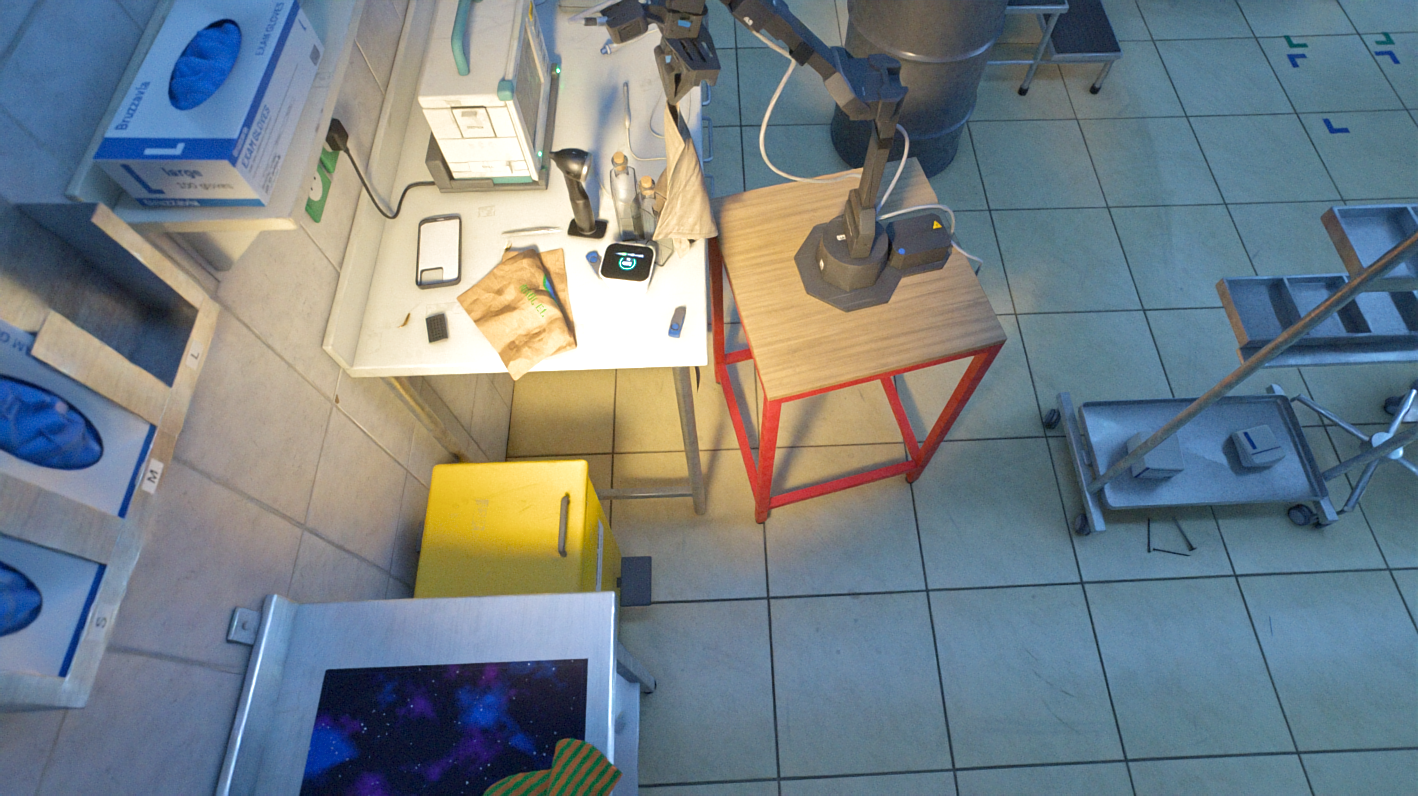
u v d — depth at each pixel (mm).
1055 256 2425
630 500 2029
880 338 1362
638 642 1857
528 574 1327
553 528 1367
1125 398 2187
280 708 958
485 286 1255
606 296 1258
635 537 1981
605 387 2187
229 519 908
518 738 944
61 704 594
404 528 1404
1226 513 2026
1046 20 2680
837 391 2189
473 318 1228
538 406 2156
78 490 621
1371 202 2544
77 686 609
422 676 977
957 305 1397
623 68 1517
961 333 1369
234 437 923
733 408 2013
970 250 2432
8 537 560
